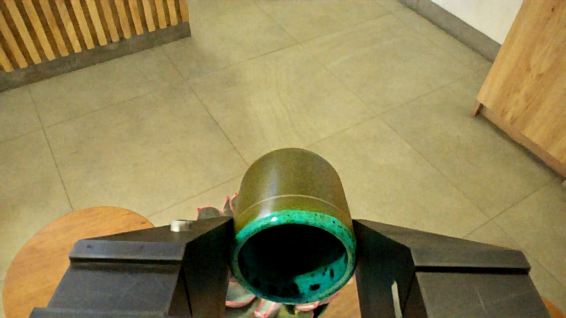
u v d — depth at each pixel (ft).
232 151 5.334
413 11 7.715
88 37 5.958
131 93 5.984
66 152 5.229
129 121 5.618
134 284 0.294
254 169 0.589
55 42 5.827
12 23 5.379
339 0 7.877
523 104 5.119
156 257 0.305
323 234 0.631
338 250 0.576
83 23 5.792
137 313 0.262
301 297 0.567
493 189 5.080
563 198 5.027
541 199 5.006
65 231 2.821
